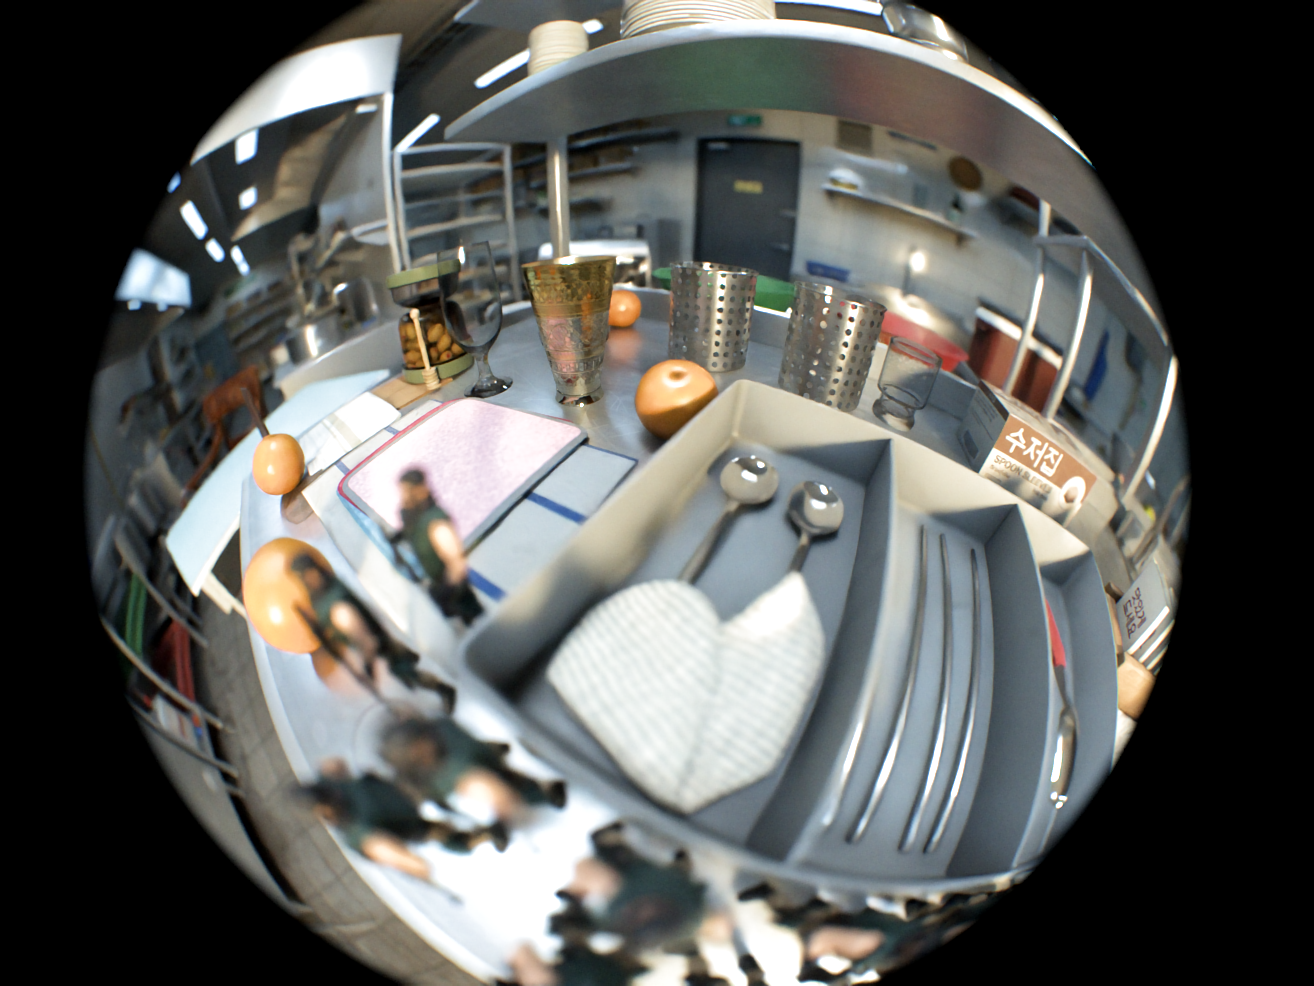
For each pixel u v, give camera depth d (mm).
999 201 801
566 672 135
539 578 127
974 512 183
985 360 532
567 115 304
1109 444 844
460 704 131
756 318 498
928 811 65
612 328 563
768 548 202
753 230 2481
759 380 401
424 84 821
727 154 2084
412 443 285
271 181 573
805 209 2030
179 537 262
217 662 545
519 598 120
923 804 67
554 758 75
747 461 259
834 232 2020
